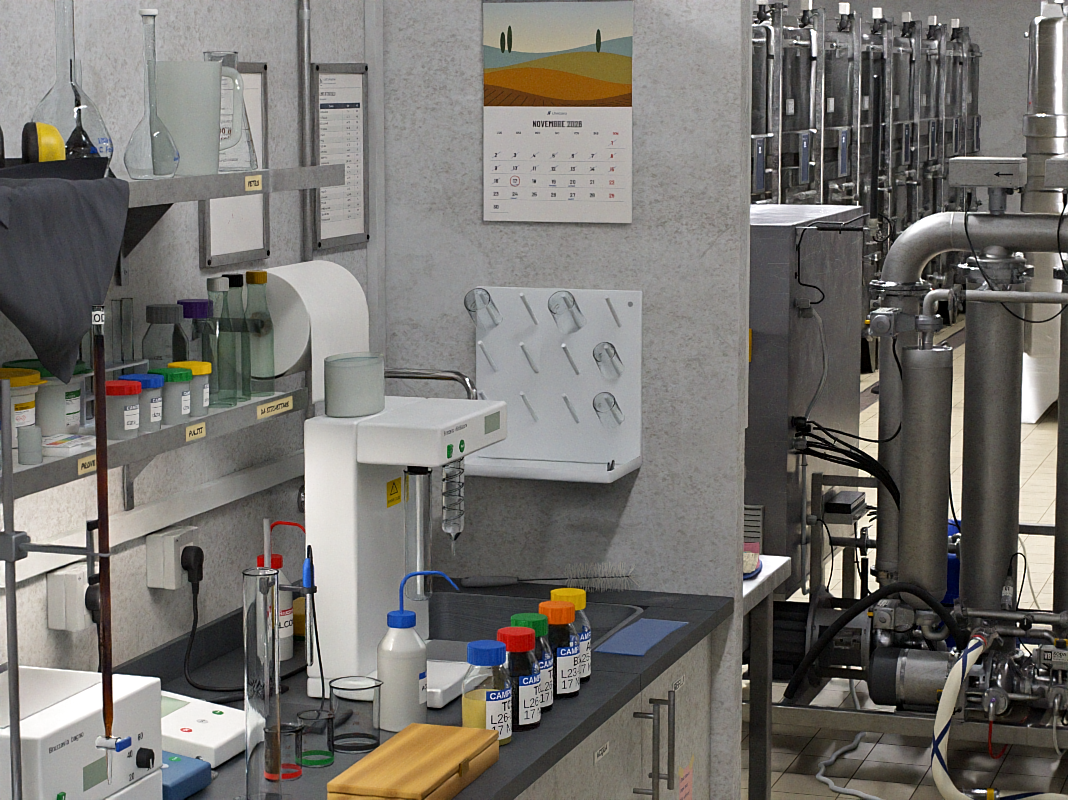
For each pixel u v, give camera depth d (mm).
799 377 6622
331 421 3618
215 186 3224
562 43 4385
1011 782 6376
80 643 3551
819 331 6575
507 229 4473
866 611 6611
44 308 2762
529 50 4407
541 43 4398
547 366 4466
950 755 6630
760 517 6546
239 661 3929
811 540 6749
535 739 3465
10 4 3294
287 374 3866
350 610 3644
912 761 6572
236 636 4015
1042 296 6227
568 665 3675
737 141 4313
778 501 6545
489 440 3767
